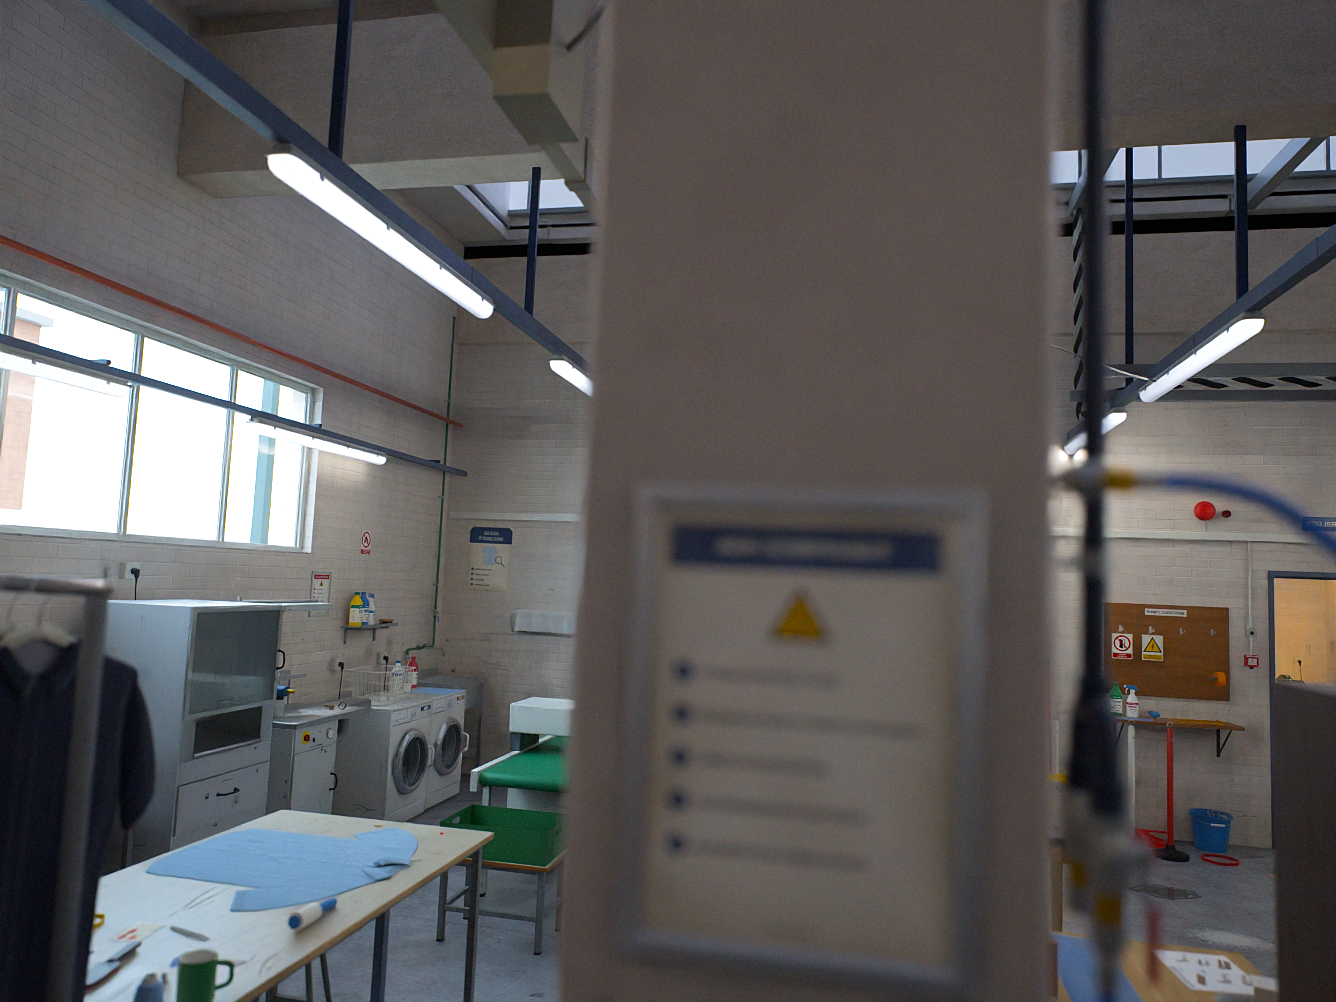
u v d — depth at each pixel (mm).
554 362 5242
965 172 649
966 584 612
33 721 1468
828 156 671
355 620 6893
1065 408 7525
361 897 2697
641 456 680
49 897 1502
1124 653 7194
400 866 2981
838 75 675
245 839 3202
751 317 672
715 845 636
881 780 616
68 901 1410
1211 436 7271
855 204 664
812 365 659
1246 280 4068
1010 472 623
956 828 601
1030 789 602
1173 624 7186
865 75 671
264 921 2485
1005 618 615
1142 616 7239
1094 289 775
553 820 4811
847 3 679
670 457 675
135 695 1678
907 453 639
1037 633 610
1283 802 1410
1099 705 723
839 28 679
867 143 666
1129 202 5920
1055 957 2209
